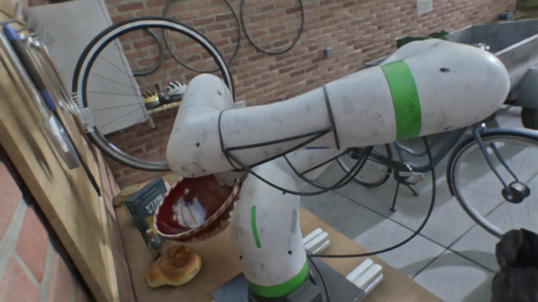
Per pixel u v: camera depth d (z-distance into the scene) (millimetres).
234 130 491
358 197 2563
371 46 3572
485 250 1822
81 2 1337
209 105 565
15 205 328
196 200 1007
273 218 547
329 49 3190
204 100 571
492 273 1679
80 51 1373
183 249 904
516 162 2555
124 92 1500
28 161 366
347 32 3344
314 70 3235
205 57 2611
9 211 308
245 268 597
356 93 449
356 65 3521
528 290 1303
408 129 451
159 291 829
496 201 2182
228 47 2695
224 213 793
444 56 437
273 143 464
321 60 3247
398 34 3758
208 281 824
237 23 2646
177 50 2485
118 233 1133
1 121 342
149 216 982
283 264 573
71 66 1369
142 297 823
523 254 1516
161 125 2552
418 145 3172
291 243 574
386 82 440
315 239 826
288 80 3094
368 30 3494
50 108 498
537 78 2654
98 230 613
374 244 2046
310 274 662
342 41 3341
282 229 553
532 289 1290
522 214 2021
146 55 2375
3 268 260
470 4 4366
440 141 3152
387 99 435
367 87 446
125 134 2427
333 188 587
